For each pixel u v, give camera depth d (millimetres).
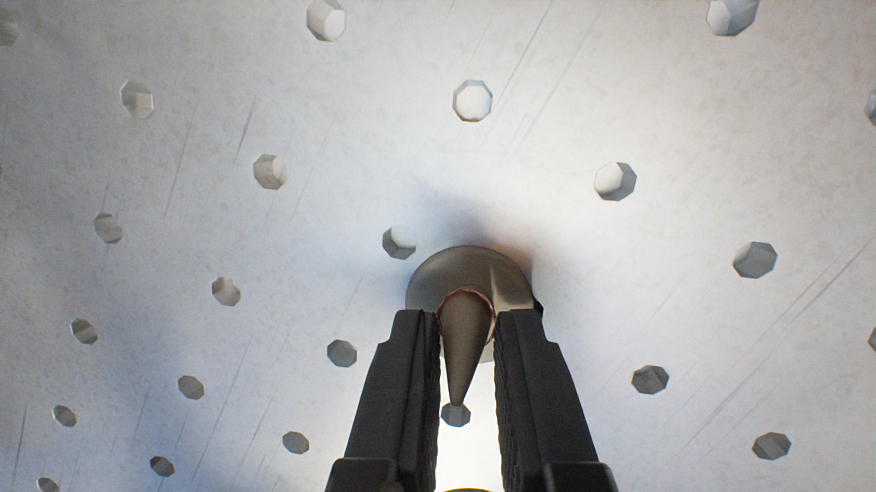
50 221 142
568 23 103
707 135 107
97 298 150
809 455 131
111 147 131
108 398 165
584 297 125
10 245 148
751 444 132
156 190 133
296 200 128
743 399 128
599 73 106
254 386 153
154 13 116
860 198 107
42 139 133
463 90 123
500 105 111
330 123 119
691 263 117
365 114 117
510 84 109
